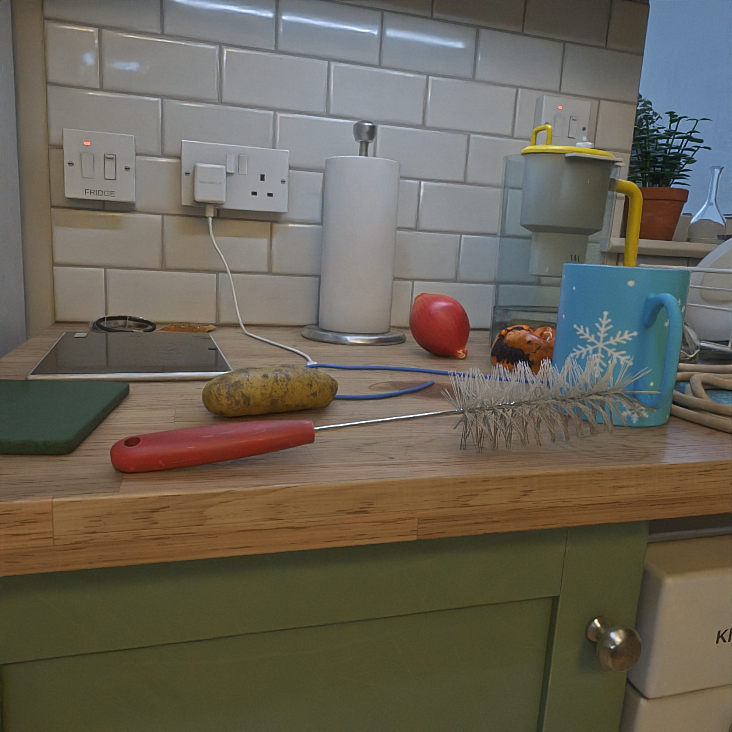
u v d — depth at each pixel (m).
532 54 0.952
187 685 0.376
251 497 0.314
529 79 0.958
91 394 0.442
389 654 0.413
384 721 0.422
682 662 0.456
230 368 0.566
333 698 0.407
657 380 0.465
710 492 0.401
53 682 0.353
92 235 0.828
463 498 0.349
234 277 0.891
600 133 1.010
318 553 0.375
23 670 0.346
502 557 0.414
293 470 0.340
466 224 0.975
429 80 0.916
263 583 0.369
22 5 0.762
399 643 0.413
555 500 0.368
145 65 0.807
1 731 0.346
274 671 0.391
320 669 0.400
